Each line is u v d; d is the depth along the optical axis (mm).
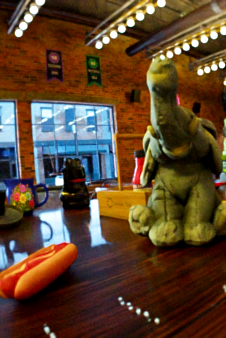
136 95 8346
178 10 7019
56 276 287
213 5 5160
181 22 5982
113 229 556
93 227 592
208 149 402
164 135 366
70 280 299
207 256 333
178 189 411
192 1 6508
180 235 382
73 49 7374
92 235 518
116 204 675
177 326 185
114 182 5316
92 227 593
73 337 181
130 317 207
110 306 230
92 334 185
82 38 7570
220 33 8509
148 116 9046
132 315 210
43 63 6801
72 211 864
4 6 5262
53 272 279
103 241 467
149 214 419
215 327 208
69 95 7256
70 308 230
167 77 324
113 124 8301
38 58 6712
